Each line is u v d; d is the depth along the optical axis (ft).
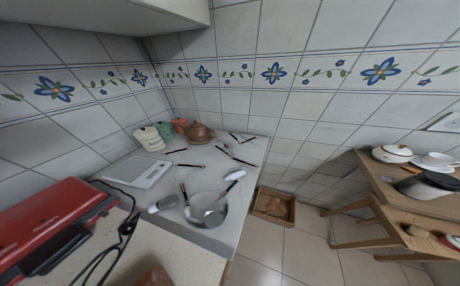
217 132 2.535
